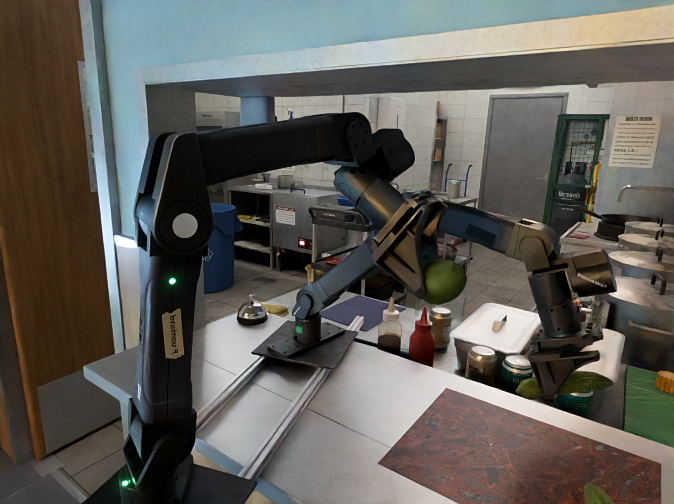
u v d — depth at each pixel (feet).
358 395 2.907
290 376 3.115
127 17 3.082
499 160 20.656
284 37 2.330
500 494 2.116
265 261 17.510
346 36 2.116
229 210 13.496
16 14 5.431
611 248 9.827
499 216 2.471
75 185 6.329
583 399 2.922
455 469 2.270
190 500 1.921
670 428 3.065
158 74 2.978
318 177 16.320
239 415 2.661
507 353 3.489
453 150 21.828
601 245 9.930
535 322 4.094
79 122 6.237
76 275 6.545
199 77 2.748
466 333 3.838
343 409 2.751
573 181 17.877
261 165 1.709
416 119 14.835
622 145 11.698
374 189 1.992
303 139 1.786
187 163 1.473
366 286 12.841
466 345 3.715
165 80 2.947
